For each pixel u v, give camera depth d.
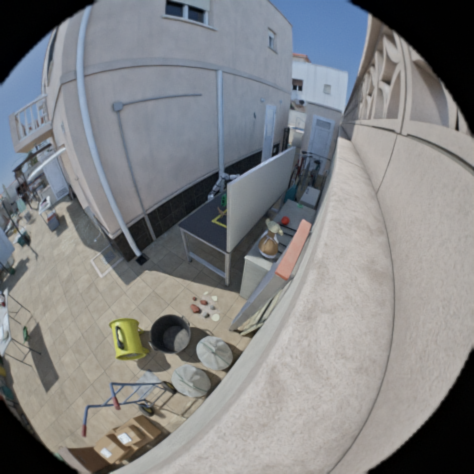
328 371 0.057
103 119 1.224
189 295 2.142
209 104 2.345
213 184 3.596
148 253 2.644
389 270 0.095
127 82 1.138
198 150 2.753
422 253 0.056
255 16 1.237
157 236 2.871
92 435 0.522
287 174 2.303
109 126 1.337
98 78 0.829
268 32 1.960
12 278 1.908
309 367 0.061
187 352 1.622
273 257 1.460
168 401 1.187
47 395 0.634
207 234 1.871
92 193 1.576
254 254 1.585
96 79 0.820
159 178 2.372
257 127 3.989
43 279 2.101
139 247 2.606
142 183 2.157
